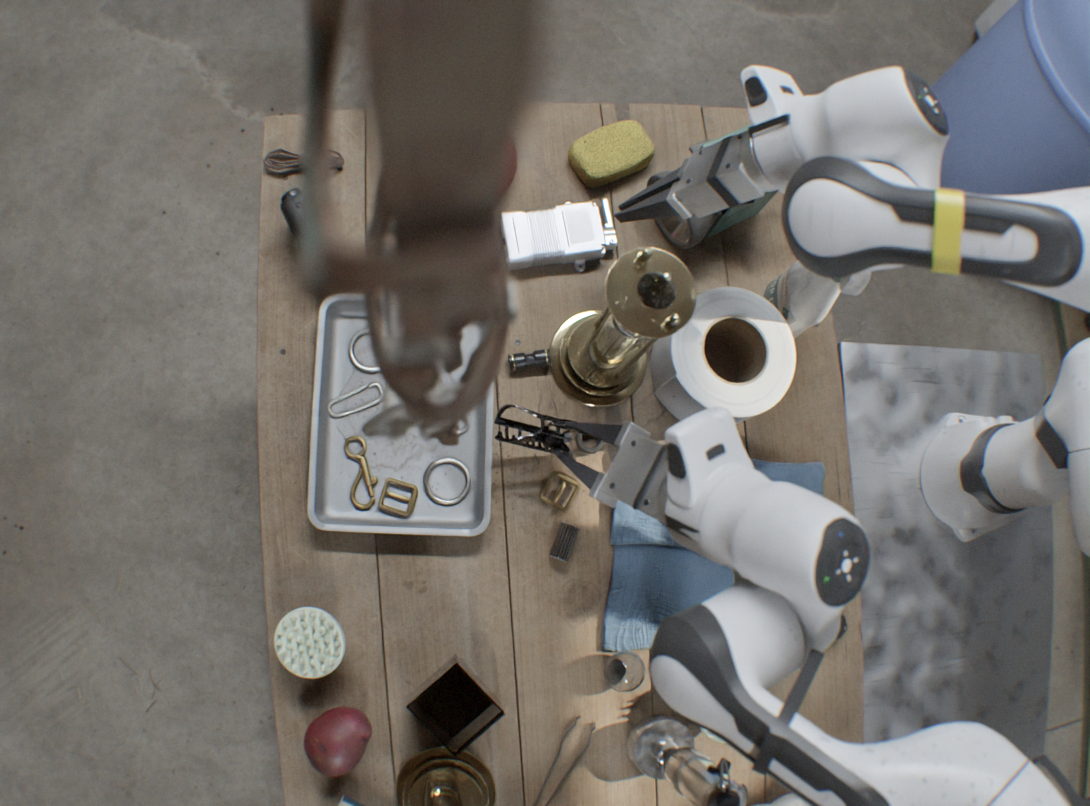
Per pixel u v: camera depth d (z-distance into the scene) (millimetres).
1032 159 1476
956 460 1036
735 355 1056
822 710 998
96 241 1821
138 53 1911
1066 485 877
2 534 1687
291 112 1915
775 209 1106
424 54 109
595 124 1103
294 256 1037
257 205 1869
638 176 1095
